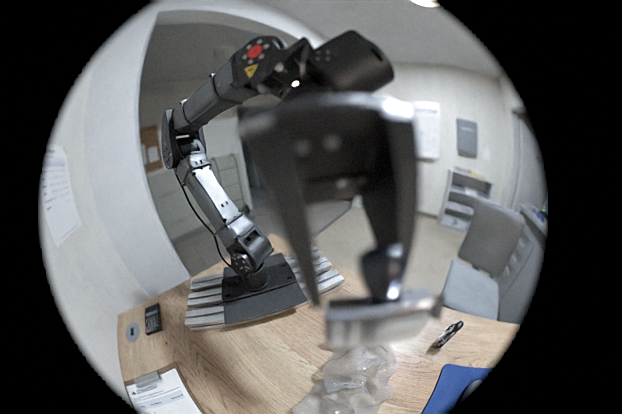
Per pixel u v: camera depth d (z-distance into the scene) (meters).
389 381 0.103
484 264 0.344
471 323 0.101
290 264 0.402
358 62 0.075
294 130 0.059
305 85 0.095
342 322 0.066
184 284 0.368
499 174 0.628
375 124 0.056
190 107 0.162
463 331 0.102
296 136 0.062
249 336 0.239
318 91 0.088
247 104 2.221
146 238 0.489
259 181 4.219
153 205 0.546
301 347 0.214
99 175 0.249
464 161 1.117
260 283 0.301
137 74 0.209
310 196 0.103
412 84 1.204
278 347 0.217
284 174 0.058
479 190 1.011
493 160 0.668
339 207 2.594
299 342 0.225
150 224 0.500
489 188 0.804
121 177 0.348
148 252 0.501
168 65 0.774
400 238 0.061
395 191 0.060
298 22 0.629
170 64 0.778
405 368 0.113
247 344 0.220
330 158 0.078
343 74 0.086
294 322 0.271
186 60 0.866
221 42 0.795
